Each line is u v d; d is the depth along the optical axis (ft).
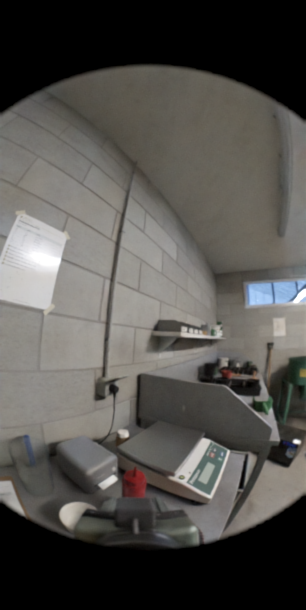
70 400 1.706
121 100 1.380
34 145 1.138
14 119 0.690
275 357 6.847
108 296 2.391
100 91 1.102
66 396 1.671
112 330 2.423
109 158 2.355
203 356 6.054
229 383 4.195
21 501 0.405
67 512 0.477
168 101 1.398
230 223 5.001
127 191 2.822
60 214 1.694
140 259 3.121
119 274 2.605
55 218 1.642
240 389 3.497
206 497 0.730
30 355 1.389
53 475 0.927
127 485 0.697
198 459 1.243
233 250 6.747
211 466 1.140
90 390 1.982
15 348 1.262
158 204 3.894
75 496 0.734
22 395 1.230
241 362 7.699
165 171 3.305
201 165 2.956
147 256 3.314
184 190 3.904
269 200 3.451
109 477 0.995
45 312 1.575
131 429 2.294
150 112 1.689
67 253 1.822
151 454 1.262
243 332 8.157
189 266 5.475
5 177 0.991
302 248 5.135
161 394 2.520
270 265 7.409
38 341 1.493
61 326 1.739
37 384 1.400
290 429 3.411
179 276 4.659
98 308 2.224
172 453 1.280
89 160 1.981
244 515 1.178
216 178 3.267
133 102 1.445
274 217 4.065
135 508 0.203
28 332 1.400
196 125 1.887
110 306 2.350
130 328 2.771
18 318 1.318
